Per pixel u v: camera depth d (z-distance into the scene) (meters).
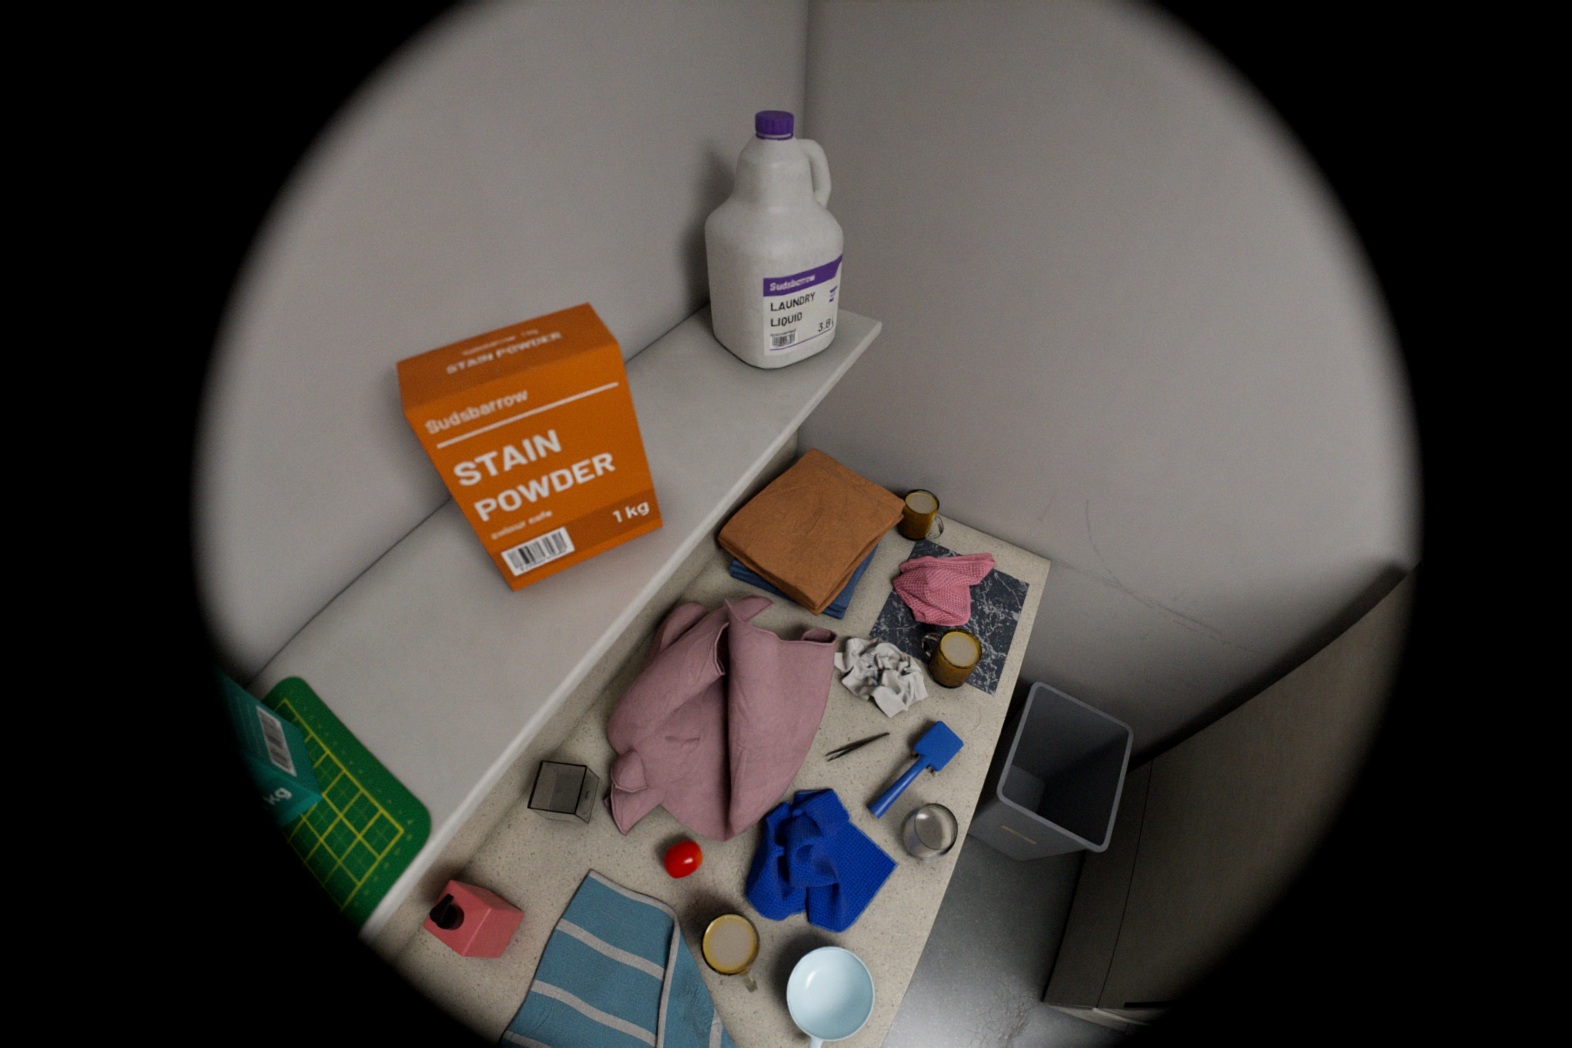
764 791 0.824
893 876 0.809
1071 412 0.975
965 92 0.717
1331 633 0.970
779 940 0.744
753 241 0.599
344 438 0.424
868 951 0.738
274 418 0.362
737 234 0.608
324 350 0.381
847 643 1.036
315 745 0.370
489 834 0.806
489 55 0.389
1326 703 0.857
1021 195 0.778
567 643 0.450
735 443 0.622
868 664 1.033
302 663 0.416
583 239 0.574
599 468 0.443
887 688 0.962
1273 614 1.021
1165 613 1.169
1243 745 1.068
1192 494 0.954
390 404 0.452
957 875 1.553
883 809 0.852
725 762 0.881
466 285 0.474
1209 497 0.940
